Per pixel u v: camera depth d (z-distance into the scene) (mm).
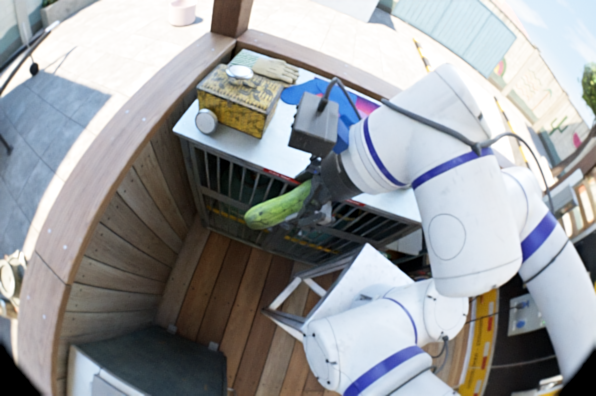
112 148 471
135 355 392
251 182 1178
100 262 422
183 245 1247
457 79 170
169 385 320
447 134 178
